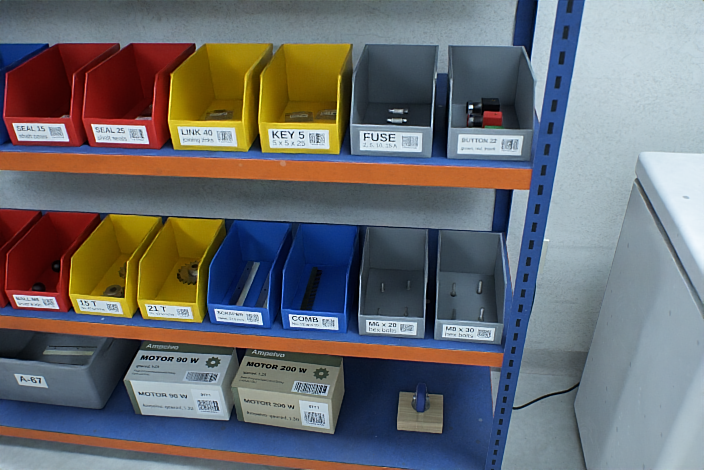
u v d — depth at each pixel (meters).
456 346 1.269
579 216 1.569
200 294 1.338
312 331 1.321
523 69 1.115
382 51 1.187
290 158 1.062
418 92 1.224
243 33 1.413
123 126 1.090
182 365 1.644
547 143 0.974
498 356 1.256
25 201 1.787
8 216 1.558
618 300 1.380
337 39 1.392
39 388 1.681
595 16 1.288
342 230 1.442
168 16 1.413
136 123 1.083
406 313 1.342
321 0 1.347
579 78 1.368
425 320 1.338
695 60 1.310
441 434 1.600
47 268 1.533
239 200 1.683
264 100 1.076
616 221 1.563
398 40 1.375
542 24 1.313
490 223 1.617
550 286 1.708
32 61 1.186
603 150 1.458
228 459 1.596
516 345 1.229
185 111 1.142
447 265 1.460
